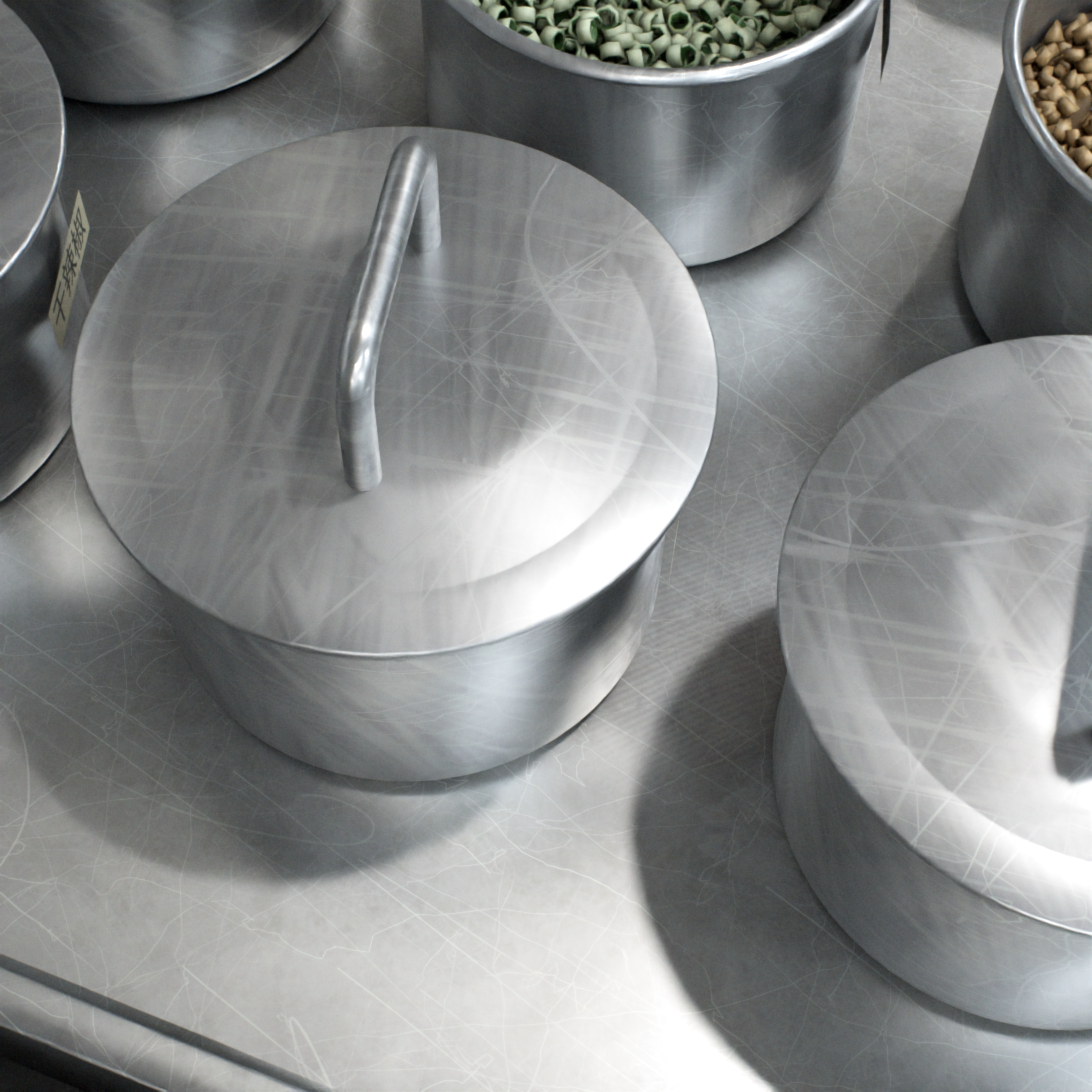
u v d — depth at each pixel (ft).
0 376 1.571
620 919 1.512
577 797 1.563
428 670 1.382
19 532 1.678
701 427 1.399
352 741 1.489
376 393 1.383
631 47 1.815
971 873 1.231
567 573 1.334
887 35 1.753
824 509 1.364
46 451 1.690
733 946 1.503
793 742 1.448
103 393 1.402
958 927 1.345
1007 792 1.251
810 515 1.362
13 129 1.526
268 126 1.918
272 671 1.424
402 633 1.309
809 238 1.859
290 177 1.506
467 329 1.414
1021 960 1.346
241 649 1.419
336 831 1.544
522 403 1.385
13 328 1.556
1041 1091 1.450
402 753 1.501
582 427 1.383
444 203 1.485
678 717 1.601
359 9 2.001
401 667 1.375
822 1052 1.462
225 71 1.902
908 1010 1.480
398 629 1.310
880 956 1.468
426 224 1.425
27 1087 2.397
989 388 1.417
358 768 1.532
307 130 1.916
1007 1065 1.460
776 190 1.773
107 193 1.871
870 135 1.926
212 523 1.345
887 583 1.326
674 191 1.722
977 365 1.430
